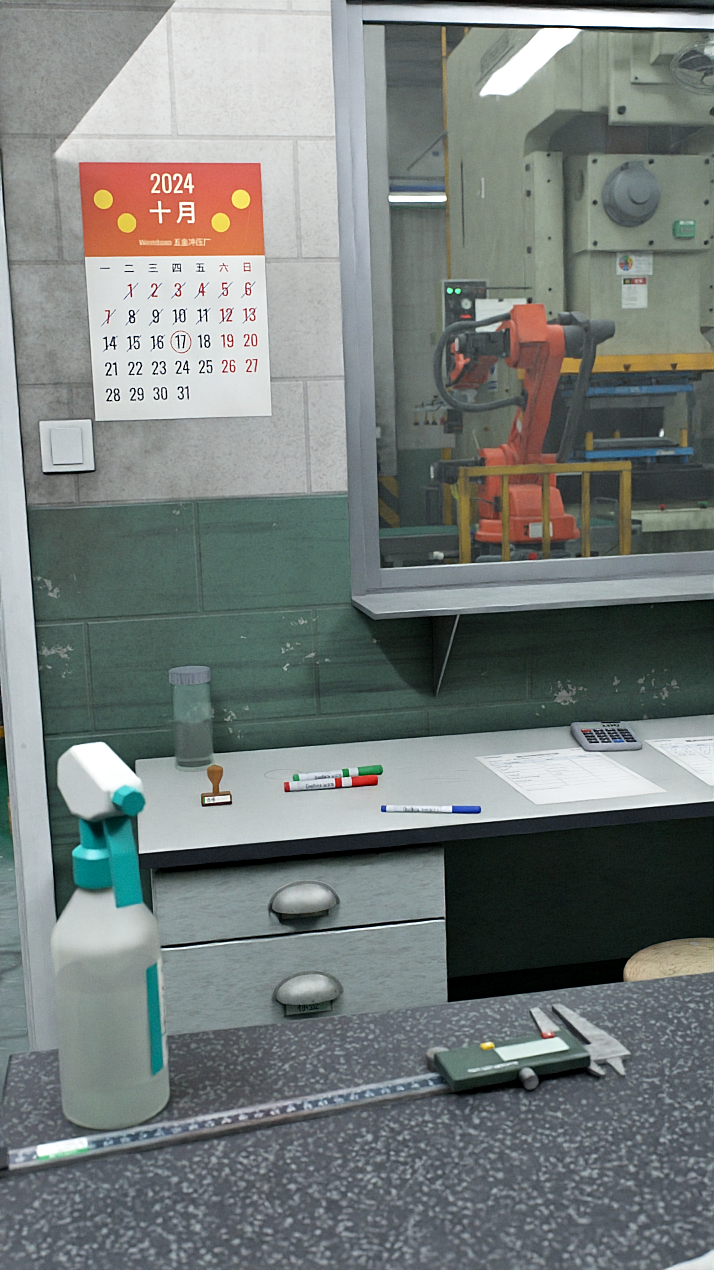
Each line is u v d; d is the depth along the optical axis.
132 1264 0.687
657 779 1.965
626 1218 0.712
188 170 2.093
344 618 2.251
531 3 2.230
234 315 2.140
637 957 2.001
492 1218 0.716
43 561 2.141
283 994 1.775
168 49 2.061
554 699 2.347
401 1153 0.784
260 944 1.774
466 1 2.208
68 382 2.107
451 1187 0.747
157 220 2.095
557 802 1.858
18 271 2.068
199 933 1.755
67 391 2.109
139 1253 0.696
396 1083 0.859
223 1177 0.765
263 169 2.116
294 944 1.783
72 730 2.191
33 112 2.037
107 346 2.109
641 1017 0.955
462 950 2.320
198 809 1.890
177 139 2.084
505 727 2.337
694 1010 0.963
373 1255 0.687
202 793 1.918
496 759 2.117
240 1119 0.820
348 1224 0.715
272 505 2.199
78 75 2.042
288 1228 0.713
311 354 2.174
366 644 2.266
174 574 2.185
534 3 2.231
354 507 2.246
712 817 2.375
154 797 1.963
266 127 2.107
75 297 2.090
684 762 2.055
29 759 2.171
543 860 2.324
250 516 2.195
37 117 2.040
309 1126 0.819
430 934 1.819
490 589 2.308
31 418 2.104
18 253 2.064
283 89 2.103
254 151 2.109
